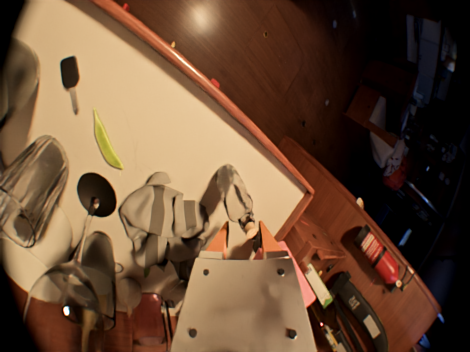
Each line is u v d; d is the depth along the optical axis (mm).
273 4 896
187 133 204
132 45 133
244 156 259
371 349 432
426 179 1548
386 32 1452
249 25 916
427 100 1646
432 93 1469
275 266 139
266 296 114
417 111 1895
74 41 98
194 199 256
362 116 1465
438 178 1364
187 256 245
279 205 364
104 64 126
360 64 1490
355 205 803
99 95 137
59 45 90
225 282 128
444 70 1036
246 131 240
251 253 414
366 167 2073
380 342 388
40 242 98
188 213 232
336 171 2274
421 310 306
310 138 1639
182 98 182
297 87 1282
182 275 237
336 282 699
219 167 248
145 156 192
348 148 2161
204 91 190
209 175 247
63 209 159
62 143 131
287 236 423
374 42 1433
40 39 72
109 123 155
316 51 1189
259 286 123
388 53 1675
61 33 86
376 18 1267
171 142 200
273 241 184
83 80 120
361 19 1199
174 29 768
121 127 164
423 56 1275
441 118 1399
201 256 164
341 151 2086
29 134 98
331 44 1212
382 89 1352
